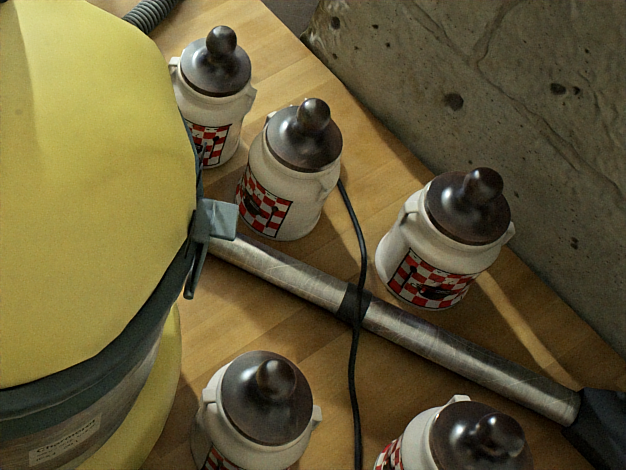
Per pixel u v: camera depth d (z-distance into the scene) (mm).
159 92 641
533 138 963
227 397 803
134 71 629
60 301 550
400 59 1083
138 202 582
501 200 926
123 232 574
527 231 1030
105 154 579
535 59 917
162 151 600
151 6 1196
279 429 789
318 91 1171
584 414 915
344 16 1126
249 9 1248
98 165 574
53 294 548
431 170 1120
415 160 1116
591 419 914
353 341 950
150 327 617
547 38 890
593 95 877
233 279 1018
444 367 972
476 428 764
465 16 967
